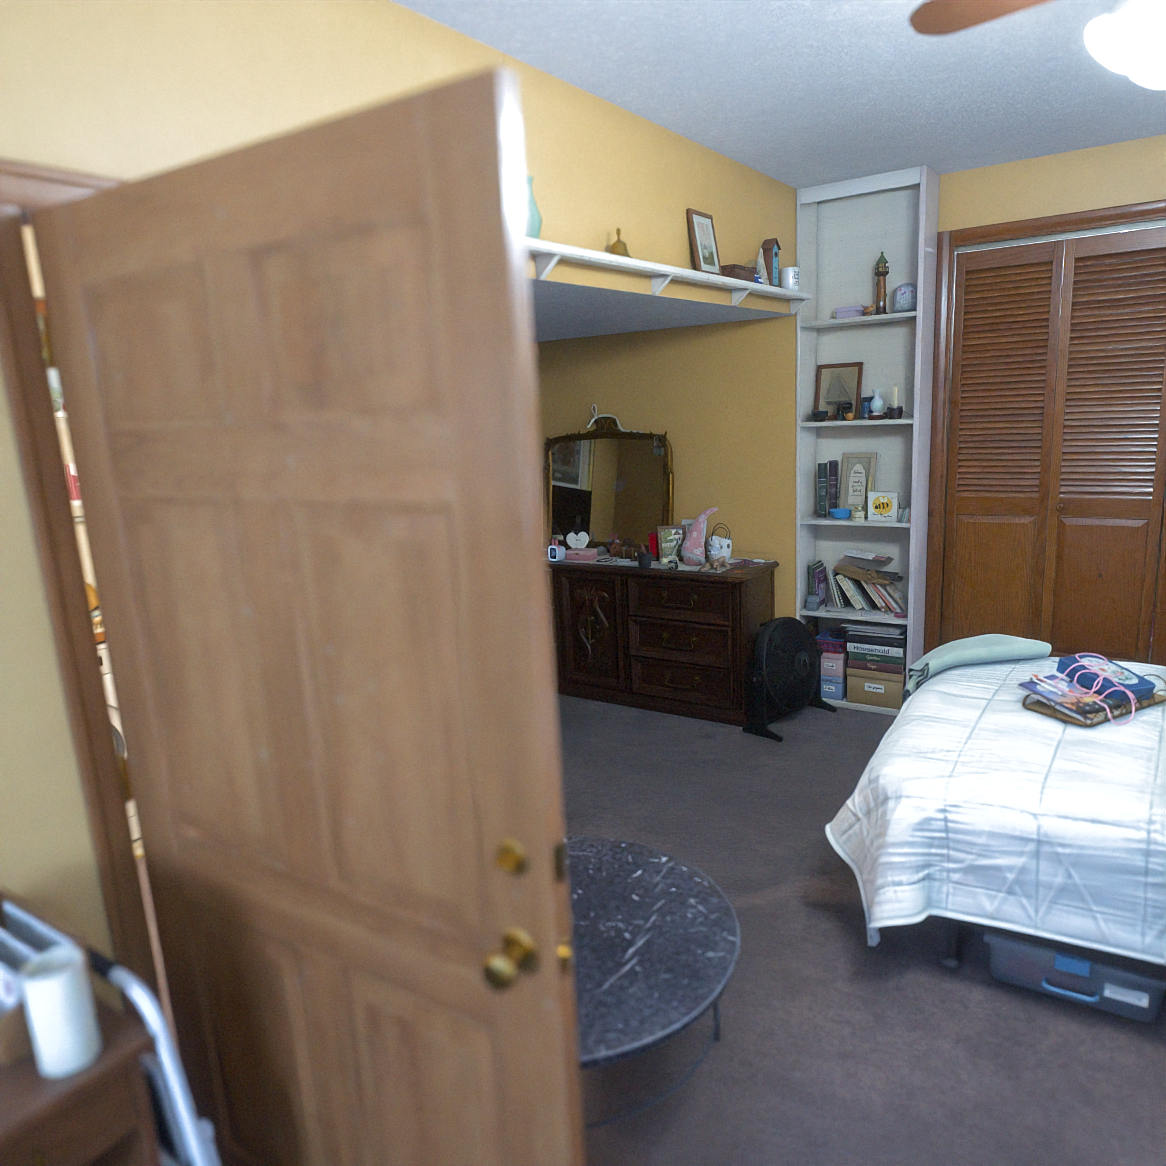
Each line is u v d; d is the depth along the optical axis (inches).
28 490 56.98
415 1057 52.94
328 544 47.36
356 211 41.30
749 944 105.00
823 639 184.22
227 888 60.32
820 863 121.99
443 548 43.22
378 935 52.28
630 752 163.66
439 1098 52.52
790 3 84.99
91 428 57.25
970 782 93.00
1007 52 100.95
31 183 55.84
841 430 178.69
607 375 195.67
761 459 179.23
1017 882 89.36
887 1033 89.41
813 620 186.98
